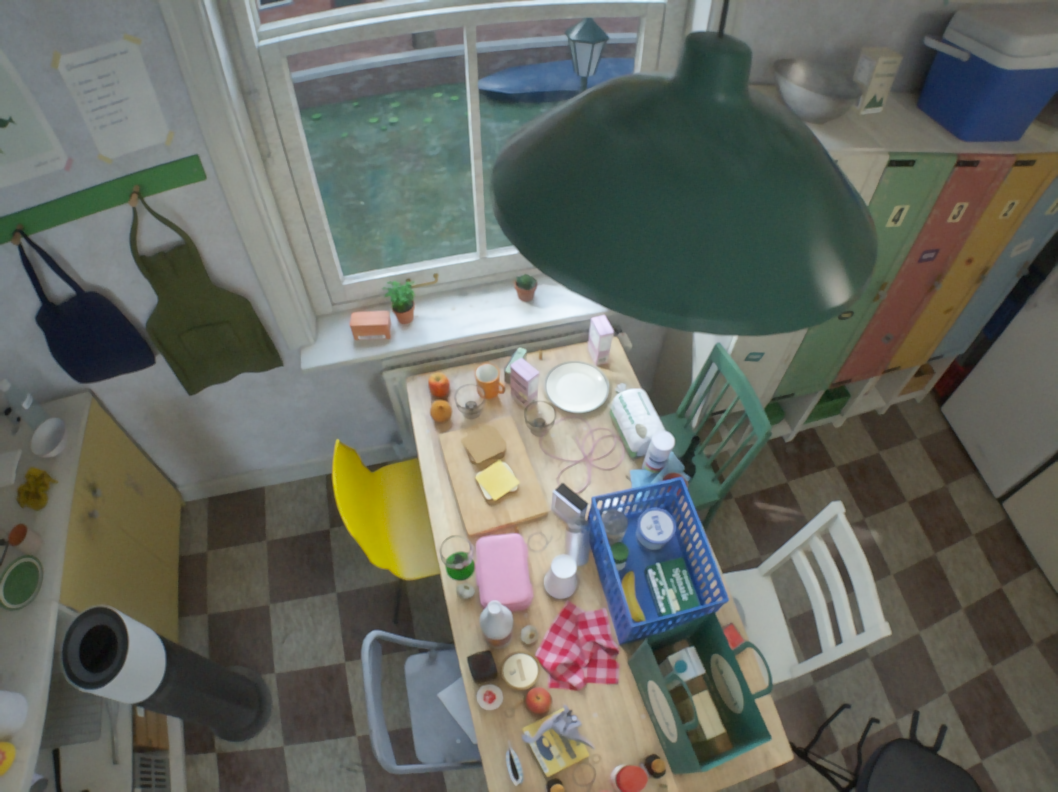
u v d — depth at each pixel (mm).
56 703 1552
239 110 1316
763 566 1882
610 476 1796
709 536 2466
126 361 1747
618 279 447
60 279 1469
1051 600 2168
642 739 1336
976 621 2143
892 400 2743
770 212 430
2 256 1333
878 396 2794
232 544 2429
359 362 1971
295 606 2274
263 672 2099
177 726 1851
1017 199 1633
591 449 1854
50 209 1275
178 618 2209
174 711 1490
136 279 1573
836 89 1429
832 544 2421
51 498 1559
